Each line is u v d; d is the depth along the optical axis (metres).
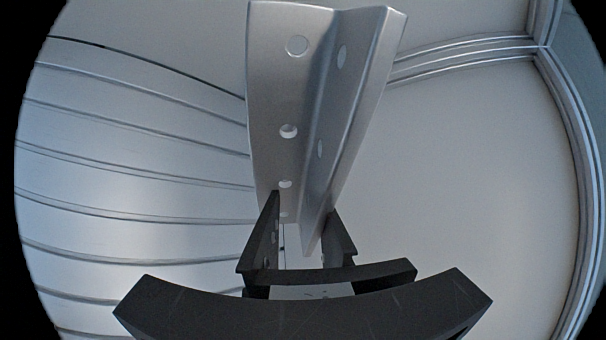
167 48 0.150
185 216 0.202
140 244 0.136
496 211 0.143
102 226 0.093
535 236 0.094
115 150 0.122
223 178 0.267
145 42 0.118
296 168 0.102
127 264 0.112
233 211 0.272
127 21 0.067
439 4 0.113
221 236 0.244
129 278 0.106
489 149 0.159
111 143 0.116
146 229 0.149
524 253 0.101
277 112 0.073
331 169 0.061
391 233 0.229
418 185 0.217
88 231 0.072
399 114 0.246
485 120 0.163
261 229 0.062
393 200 0.236
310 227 0.099
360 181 0.272
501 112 0.146
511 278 0.104
